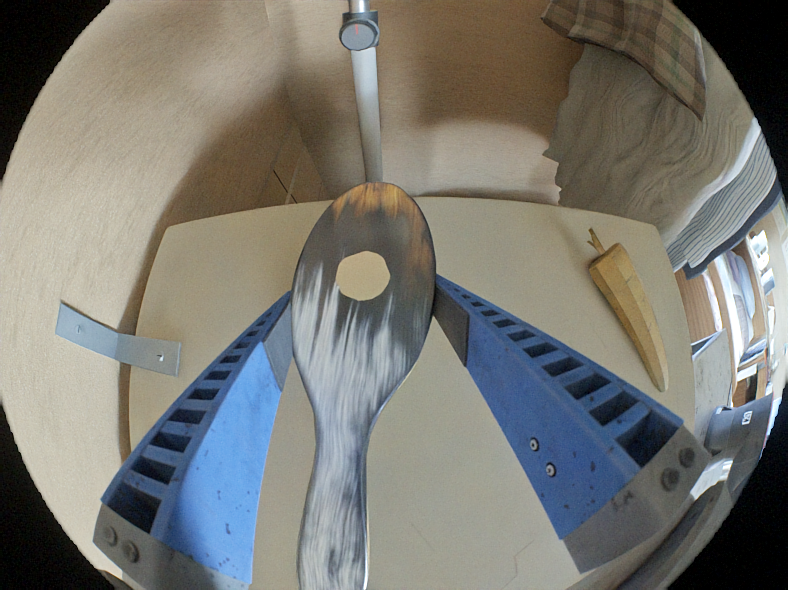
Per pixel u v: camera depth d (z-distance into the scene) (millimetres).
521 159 678
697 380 196
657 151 167
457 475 109
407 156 701
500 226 165
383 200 130
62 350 67
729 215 96
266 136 420
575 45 286
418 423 121
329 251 118
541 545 83
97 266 114
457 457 113
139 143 137
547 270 152
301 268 115
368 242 120
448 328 101
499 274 151
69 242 77
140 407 117
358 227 123
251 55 282
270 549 87
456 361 133
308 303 109
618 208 275
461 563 85
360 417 91
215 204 297
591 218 170
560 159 471
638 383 118
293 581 77
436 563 86
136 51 65
